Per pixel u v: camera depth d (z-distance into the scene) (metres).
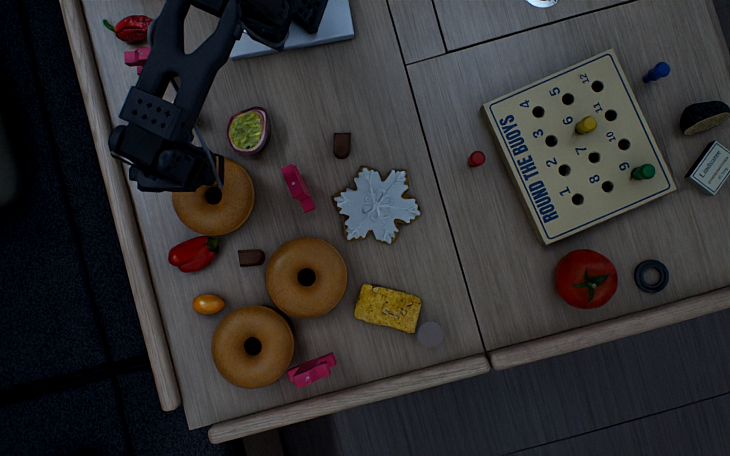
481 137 0.753
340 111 0.763
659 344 1.433
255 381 0.717
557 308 0.741
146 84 0.520
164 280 0.767
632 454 1.427
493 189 0.750
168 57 0.519
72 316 1.035
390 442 1.454
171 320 0.764
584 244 0.743
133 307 1.032
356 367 0.751
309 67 0.767
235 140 0.745
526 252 0.746
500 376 1.448
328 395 0.742
